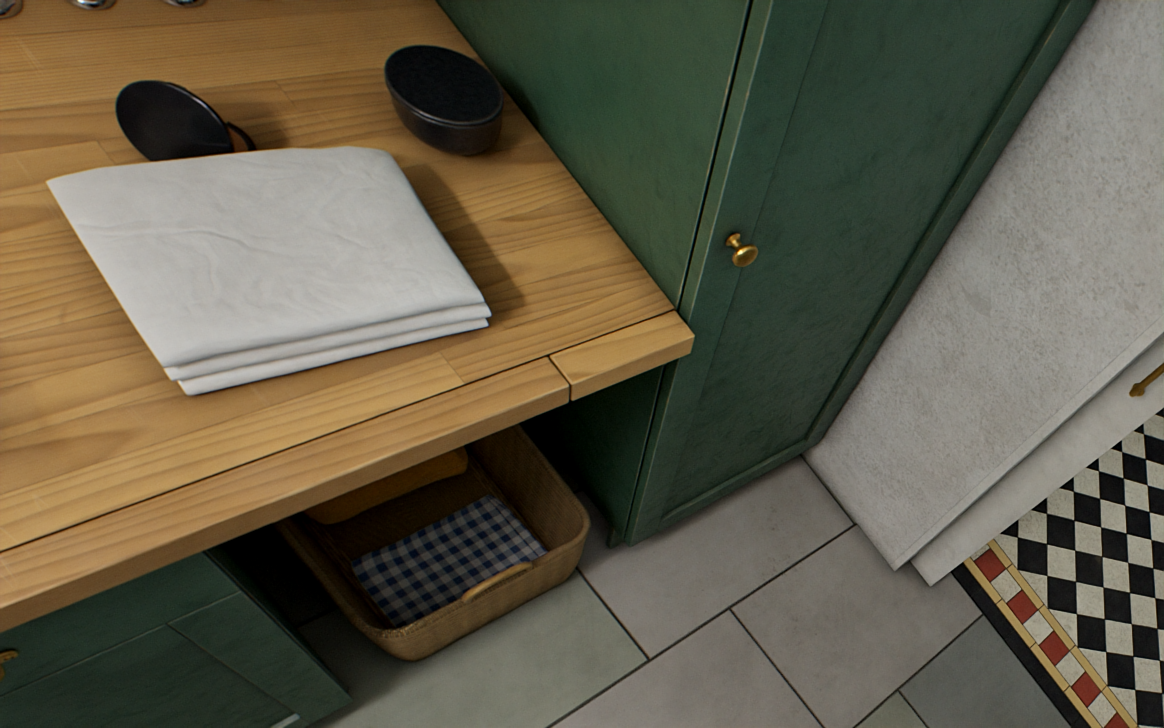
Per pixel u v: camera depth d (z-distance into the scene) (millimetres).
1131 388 1284
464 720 1431
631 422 1216
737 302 1002
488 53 910
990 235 1241
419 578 1458
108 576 618
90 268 669
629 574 1667
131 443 642
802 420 1653
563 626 1568
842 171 900
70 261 664
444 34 913
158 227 646
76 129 699
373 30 871
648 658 1629
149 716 902
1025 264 1227
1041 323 1268
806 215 930
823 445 1898
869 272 1209
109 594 667
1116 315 1168
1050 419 1365
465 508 1540
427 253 749
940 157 1036
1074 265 1170
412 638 1249
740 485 1727
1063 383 1304
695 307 920
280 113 791
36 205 666
